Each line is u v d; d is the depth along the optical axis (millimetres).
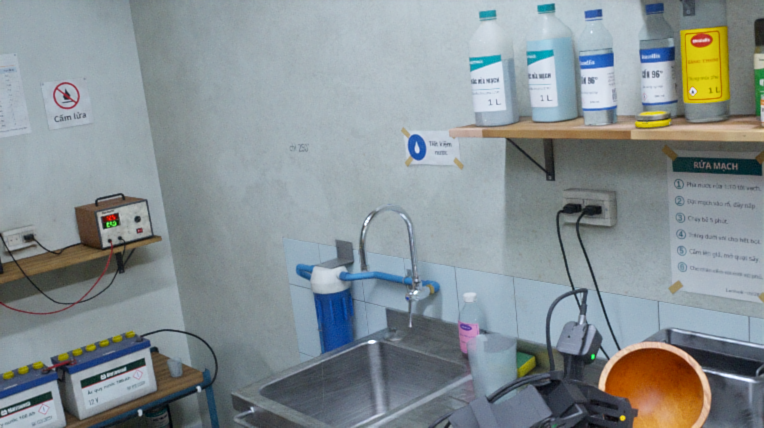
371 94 2309
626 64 1699
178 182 3285
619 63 1711
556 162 1888
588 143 1812
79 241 3205
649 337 1635
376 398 2382
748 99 1525
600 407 1060
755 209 1560
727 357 1567
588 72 1584
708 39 1437
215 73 2896
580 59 1595
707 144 1606
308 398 2231
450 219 2187
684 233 1684
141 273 3389
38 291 3112
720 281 1648
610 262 1839
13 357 3067
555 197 1913
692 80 1468
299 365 2240
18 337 3074
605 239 1835
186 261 3386
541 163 1921
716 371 1445
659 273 1751
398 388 2335
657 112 1512
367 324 2560
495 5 1917
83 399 2826
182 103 3119
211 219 3150
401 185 2301
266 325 3020
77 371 2800
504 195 2028
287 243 2791
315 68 2470
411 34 2141
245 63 2742
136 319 3389
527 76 1895
